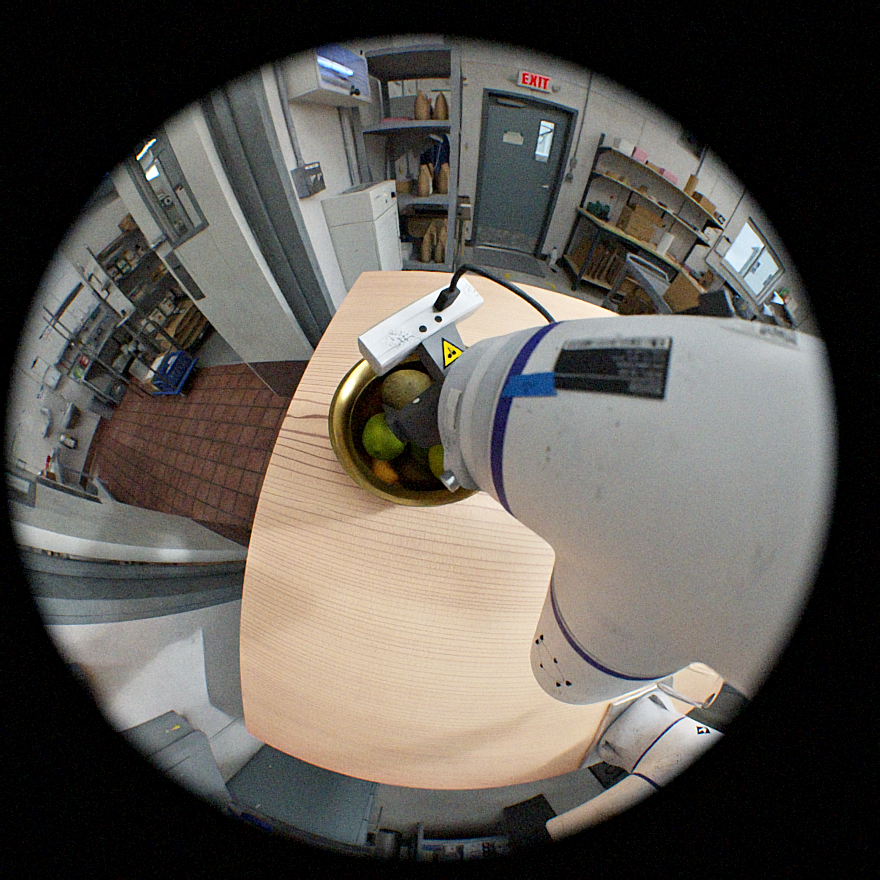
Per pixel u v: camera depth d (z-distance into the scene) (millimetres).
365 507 348
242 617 273
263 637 262
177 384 1435
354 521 340
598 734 141
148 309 1121
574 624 60
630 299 956
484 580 303
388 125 350
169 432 1438
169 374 1318
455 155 485
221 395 1533
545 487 58
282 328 836
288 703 212
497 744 178
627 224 1025
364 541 329
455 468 112
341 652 262
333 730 195
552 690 89
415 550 323
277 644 260
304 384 438
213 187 211
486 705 219
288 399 1467
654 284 743
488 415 80
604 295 1976
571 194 1254
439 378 158
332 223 583
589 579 51
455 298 121
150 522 440
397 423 196
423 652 264
